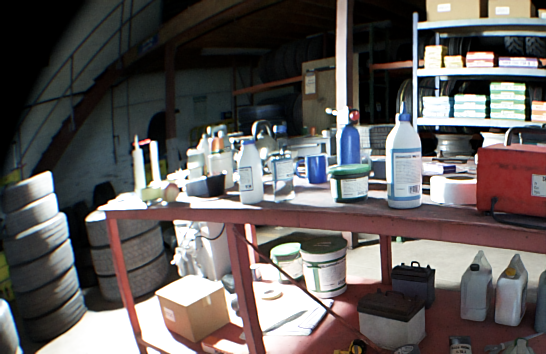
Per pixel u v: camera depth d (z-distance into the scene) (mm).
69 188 4288
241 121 3929
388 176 975
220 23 3678
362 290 2271
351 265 3202
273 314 1994
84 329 2160
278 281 2362
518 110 3041
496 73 2945
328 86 4065
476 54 2975
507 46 3403
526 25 2876
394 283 2067
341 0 2719
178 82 5868
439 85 3623
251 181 1098
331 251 2074
